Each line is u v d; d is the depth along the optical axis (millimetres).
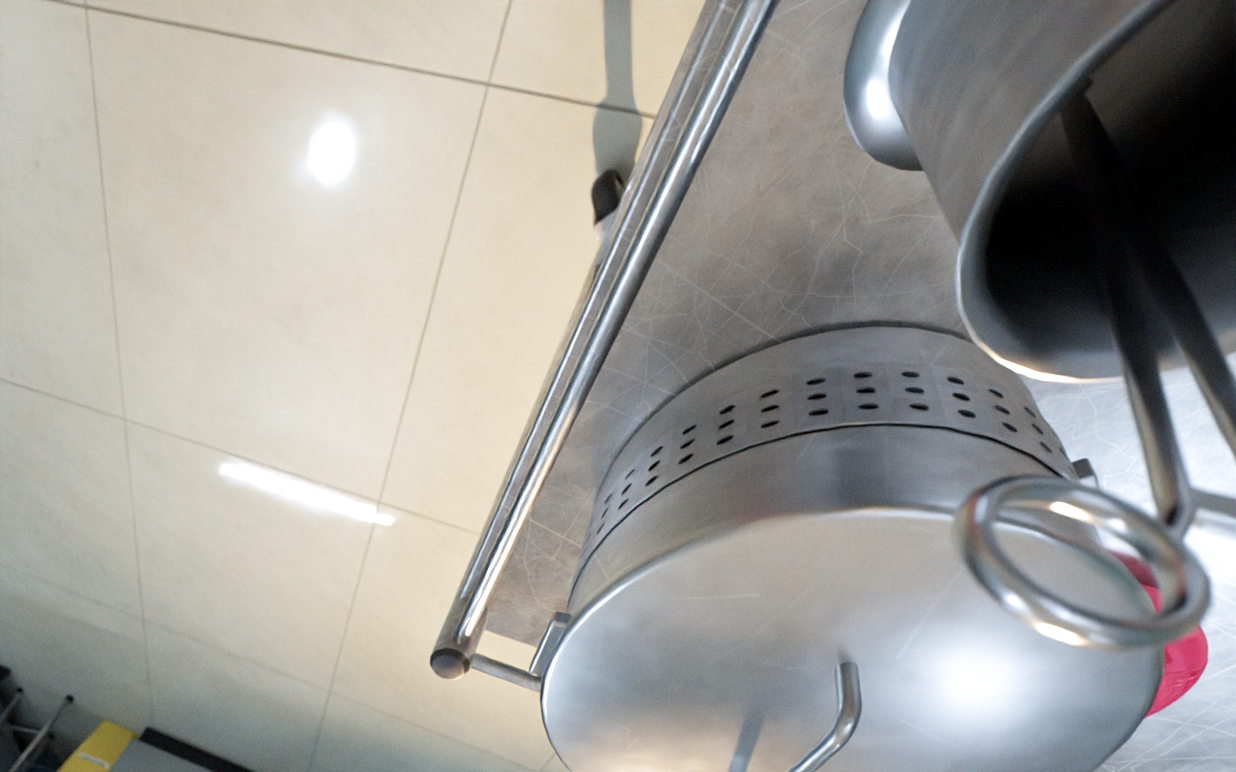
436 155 904
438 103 865
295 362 1195
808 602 201
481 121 860
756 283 255
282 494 1417
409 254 1001
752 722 237
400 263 1014
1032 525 170
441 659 393
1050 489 89
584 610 241
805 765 210
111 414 1449
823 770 240
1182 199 133
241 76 928
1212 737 303
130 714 2389
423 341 1082
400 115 889
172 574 1747
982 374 226
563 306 970
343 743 1985
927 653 197
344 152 943
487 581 351
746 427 233
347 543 1441
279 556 1548
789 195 234
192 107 978
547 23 776
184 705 2195
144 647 2045
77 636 2155
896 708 212
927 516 176
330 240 1030
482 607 367
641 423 306
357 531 1407
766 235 244
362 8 829
